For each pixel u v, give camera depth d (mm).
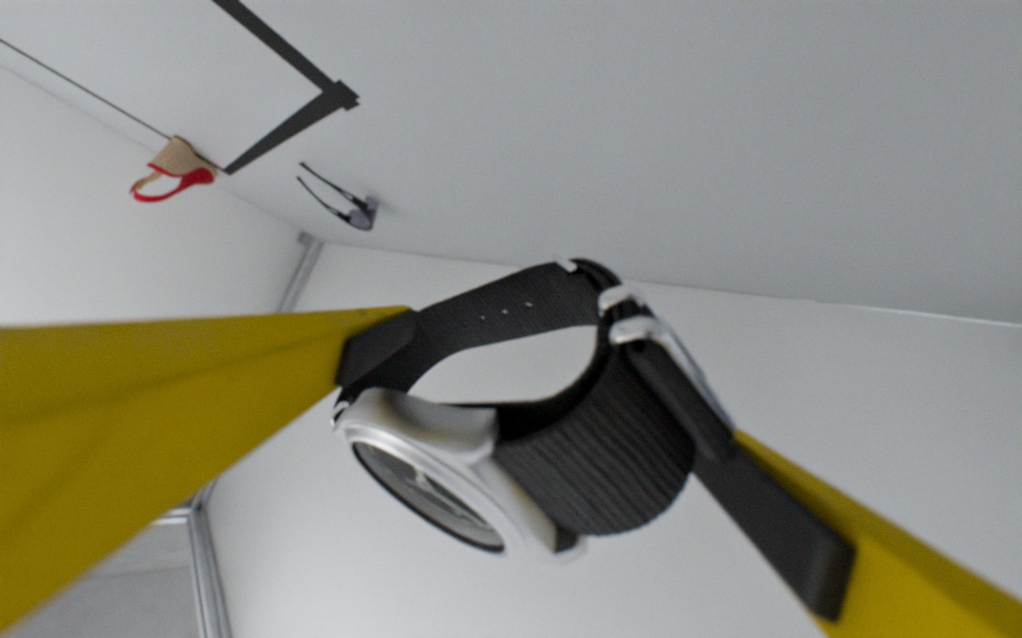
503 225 393
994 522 165
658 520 271
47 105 667
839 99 120
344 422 54
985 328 196
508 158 263
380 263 808
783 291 272
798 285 254
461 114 236
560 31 148
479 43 173
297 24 211
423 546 404
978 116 104
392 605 390
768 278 263
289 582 519
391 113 269
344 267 921
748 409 265
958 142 114
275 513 629
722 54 126
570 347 406
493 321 83
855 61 107
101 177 733
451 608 345
